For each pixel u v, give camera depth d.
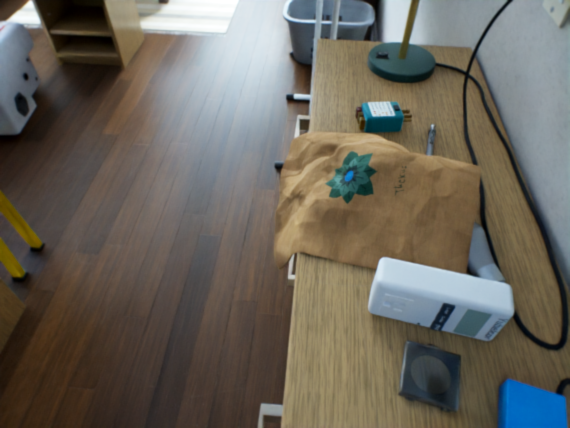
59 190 1.673
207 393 1.166
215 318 1.316
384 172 0.509
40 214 1.589
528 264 0.492
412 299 0.405
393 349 0.422
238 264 1.451
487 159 0.614
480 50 0.817
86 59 2.297
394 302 0.415
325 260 0.492
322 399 0.389
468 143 0.627
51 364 1.212
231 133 1.924
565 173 0.511
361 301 0.457
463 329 0.419
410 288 0.398
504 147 0.633
